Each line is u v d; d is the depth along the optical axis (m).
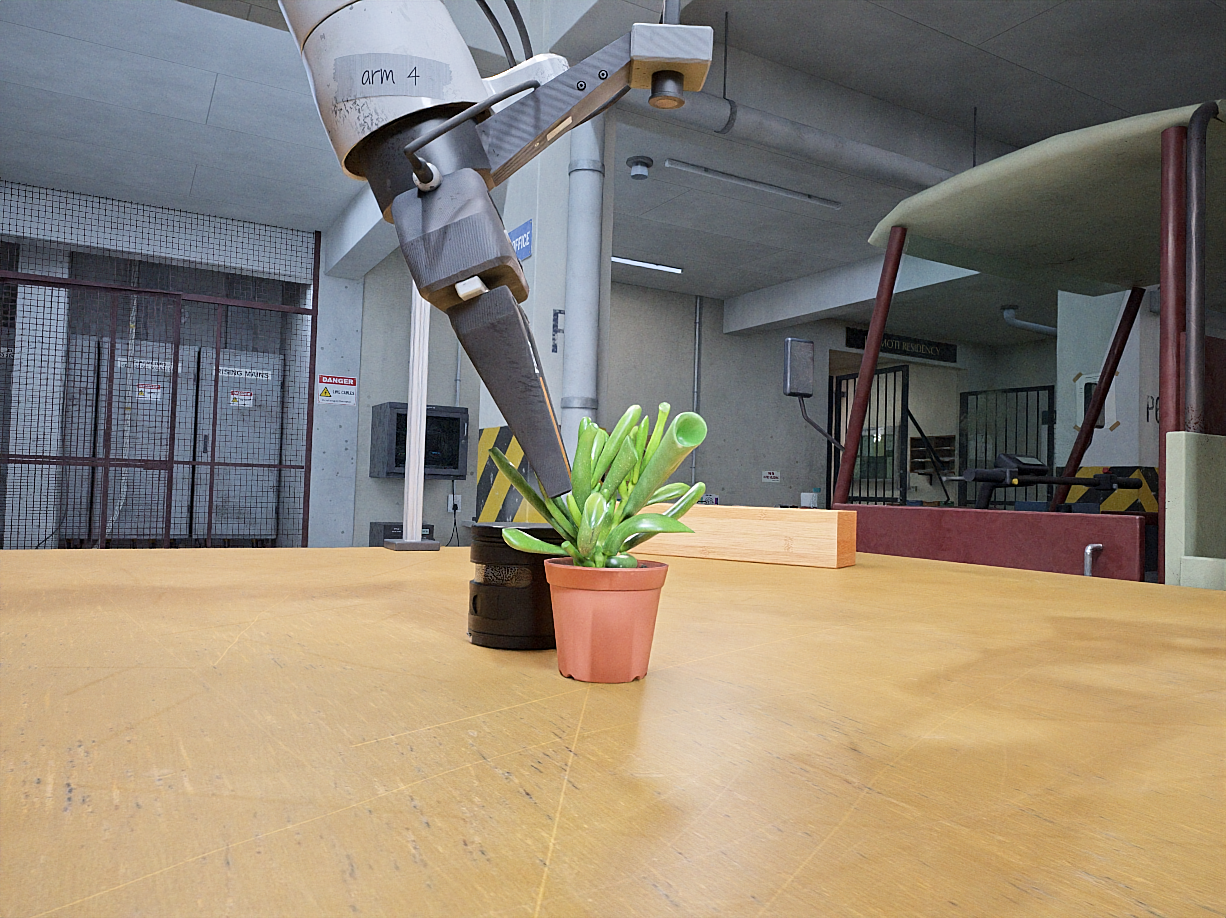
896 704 0.366
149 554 0.949
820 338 8.096
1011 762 0.289
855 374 7.900
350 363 5.924
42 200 5.149
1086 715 0.357
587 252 2.672
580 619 0.387
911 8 2.968
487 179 0.393
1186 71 3.339
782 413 7.852
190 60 3.500
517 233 2.840
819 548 1.048
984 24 3.054
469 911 0.177
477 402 6.394
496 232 0.342
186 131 4.222
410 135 0.366
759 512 1.092
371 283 6.019
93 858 0.196
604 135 2.733
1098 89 3.505
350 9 0.356
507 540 0.382
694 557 1.139
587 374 2.664
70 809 0.224
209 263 5.617
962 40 3.164
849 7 2.974
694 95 2.885
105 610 0.551
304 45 0.371
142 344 6.397
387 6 0.358
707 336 7.447
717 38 3.204
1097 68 3.337
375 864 0.197
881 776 0.271
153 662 0.402
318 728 0.304
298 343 6.450
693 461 7.324
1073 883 0.199
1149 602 0.783
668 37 0.376
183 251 5.521
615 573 0.380
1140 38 3.113
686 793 0.250
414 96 0.357
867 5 2.958
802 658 0.462
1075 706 0.372
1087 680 0.428
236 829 0.214
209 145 4.391
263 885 0.185
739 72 3.275
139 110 3.995
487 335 0.354
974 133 3.691
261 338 7.201
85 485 6.191
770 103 3.348
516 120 0.383
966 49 3.227
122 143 4.400
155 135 4.283
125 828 0.213
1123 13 2.958
